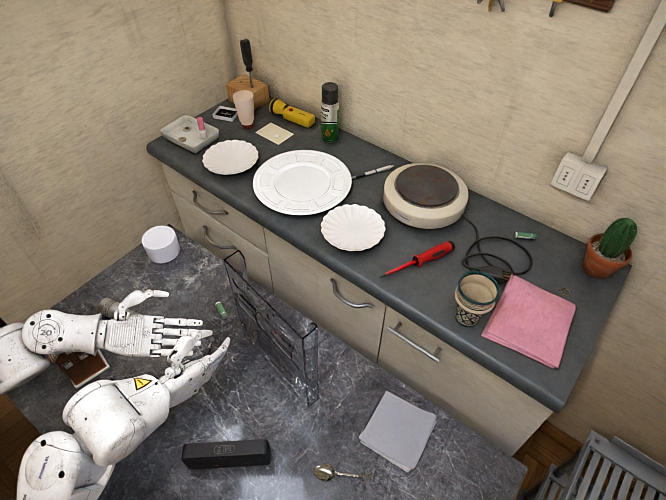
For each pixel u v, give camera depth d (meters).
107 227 1.517
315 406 1.023
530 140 1.070
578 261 1.101
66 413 0.625
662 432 1.348
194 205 1.522
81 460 0.612
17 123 1.152
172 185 1.531
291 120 1.472
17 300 1.386
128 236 1.605
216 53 1.528
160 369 1.080
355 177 1.291
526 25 0.929
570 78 0.935
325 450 0.961
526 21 0.925
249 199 1.241
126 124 1.392
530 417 1.006
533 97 1.006
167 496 0.903
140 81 1.360
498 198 1.227
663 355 1.188
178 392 0.737
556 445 1.689
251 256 1.460
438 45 1.077
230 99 1.551
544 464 1.646
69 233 1.416
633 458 1.082
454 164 1.253
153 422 0.663
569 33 0.888
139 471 0.933
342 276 1.105
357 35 1.206
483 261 1.100
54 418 1.004
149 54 1.342
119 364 1.089
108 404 0.632
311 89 1.437
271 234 1.280
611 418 1.452
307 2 1.246
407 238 1.148
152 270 1.275
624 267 1.089
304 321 1.168
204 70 1.523
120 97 1.335
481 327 0.980
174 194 1.567
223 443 0.898
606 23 0.840
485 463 0.945
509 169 1.152
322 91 1.294
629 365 1.279
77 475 0.597
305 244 1.140
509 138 1.102
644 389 1.295
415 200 1.132
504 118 1.079
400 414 1.001
